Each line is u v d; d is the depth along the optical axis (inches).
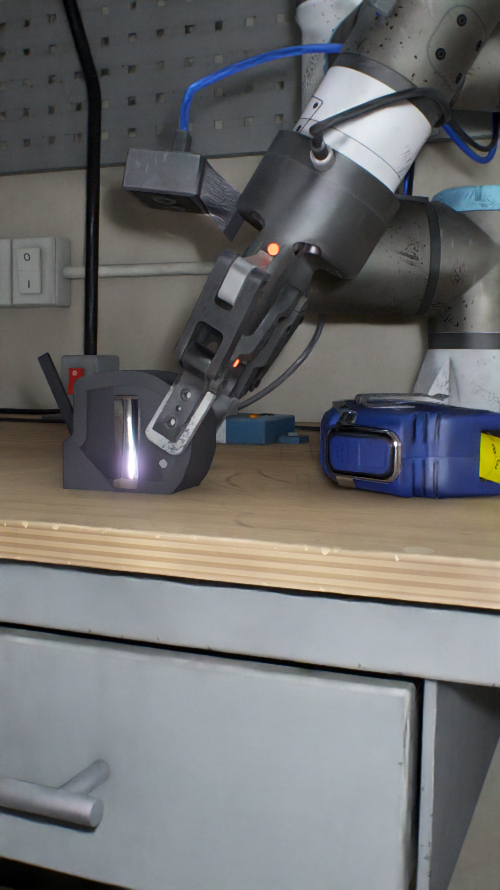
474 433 19.09
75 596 17.33
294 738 15.75
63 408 21.98
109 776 17.18
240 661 16.40
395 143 18.41
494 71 21.70
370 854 15.40
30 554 16.21
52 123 46.21
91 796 15.67
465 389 28.19
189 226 44.75
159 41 43.75
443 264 27.81
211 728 16.32
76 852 17.59
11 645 17.77
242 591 16.07
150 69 44.03
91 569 17.16
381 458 19.09
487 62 21.58
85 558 15.80
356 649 15.39
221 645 16.29
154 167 19.39
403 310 28.91
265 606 15.93
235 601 16.13
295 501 18.75
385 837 15.28
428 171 40.40
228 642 16.24
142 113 44.35
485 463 19.57
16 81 46.81
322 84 18.87
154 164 19.39
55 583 17.47
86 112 45.46
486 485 19.33
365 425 19.40
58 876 50.60
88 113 42.34
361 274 27.61
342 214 18.21
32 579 17.66
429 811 15.62
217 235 44.26
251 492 19.96
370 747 15.26
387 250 27.51
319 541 14.62
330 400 42.83
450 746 17.03
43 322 48.19
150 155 19.41
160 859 16.91
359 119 18.16
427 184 40.46
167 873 16.88
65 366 42.31
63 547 15.95
